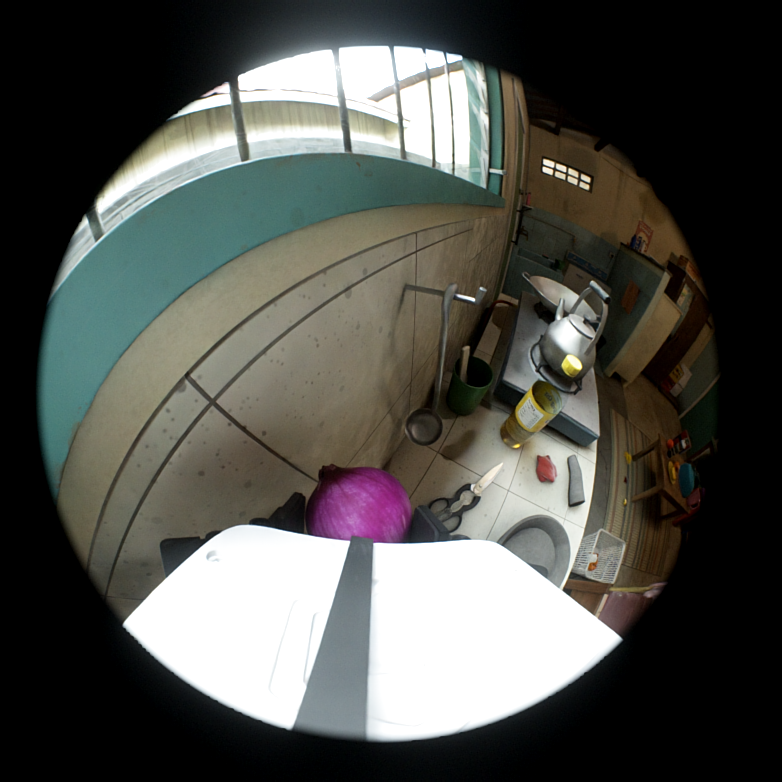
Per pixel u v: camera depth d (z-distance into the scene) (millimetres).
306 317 106
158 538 52
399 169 75
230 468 98
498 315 756
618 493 756
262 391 102
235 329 75
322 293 106
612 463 917
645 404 1102
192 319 57
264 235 52
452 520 362
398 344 224
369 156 57
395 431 384
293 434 141
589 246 1335
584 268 1432
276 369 104
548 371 449
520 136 331
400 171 77
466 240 263
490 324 718
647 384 1249
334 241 98
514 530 286
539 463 388
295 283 94
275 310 87
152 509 50
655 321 609
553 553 249
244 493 115
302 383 127
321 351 129
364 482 108
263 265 73
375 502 98
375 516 93
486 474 402
